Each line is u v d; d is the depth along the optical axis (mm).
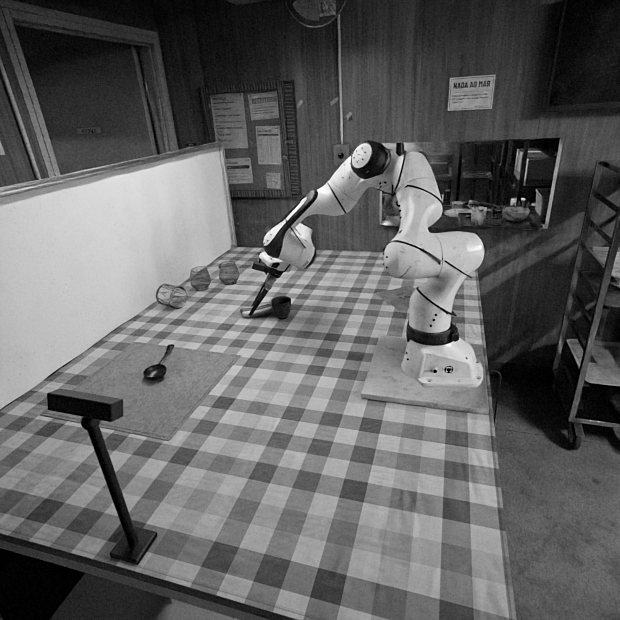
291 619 677
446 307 1109
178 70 2495
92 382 1295
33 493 928
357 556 758
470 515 818
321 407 1133
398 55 2151
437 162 4495
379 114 2291
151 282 1791
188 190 1997
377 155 1157
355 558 755
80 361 1415
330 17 2165
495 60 2048
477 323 1490
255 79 2395
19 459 1023
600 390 2269
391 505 849
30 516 875
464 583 706
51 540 823
